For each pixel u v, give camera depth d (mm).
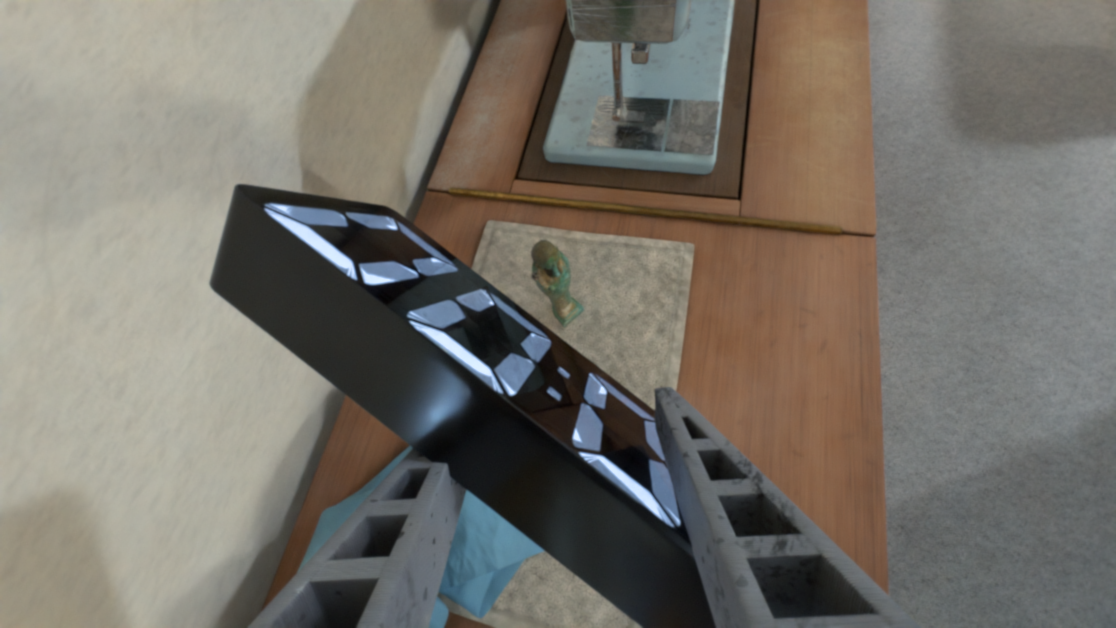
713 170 439
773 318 375
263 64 300
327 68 353
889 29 1448
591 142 441
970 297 1087
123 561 262
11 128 192
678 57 469
